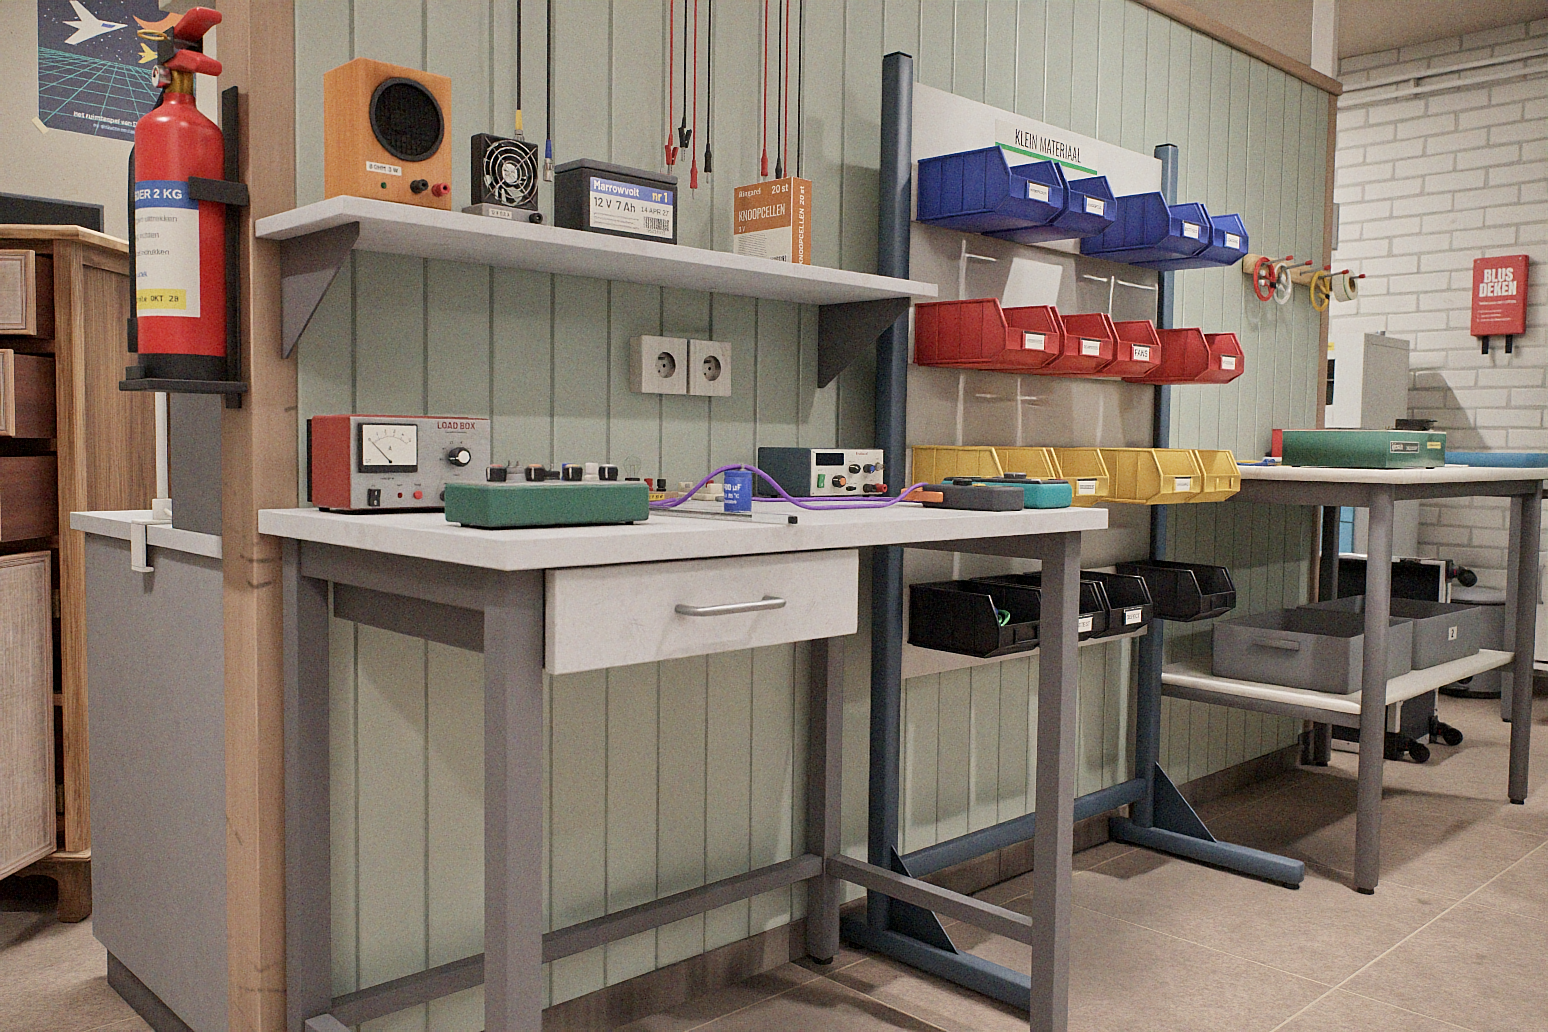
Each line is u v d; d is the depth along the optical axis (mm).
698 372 1929
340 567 1411
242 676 1550
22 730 2184
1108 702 2859
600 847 1893
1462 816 3094
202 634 1671
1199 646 3139
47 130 3500
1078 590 1808
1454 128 4829
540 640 1184
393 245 1540
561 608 1176
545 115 1762
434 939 1708
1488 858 2777
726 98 1988
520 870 1182
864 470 2012
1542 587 4140
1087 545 2592
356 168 1362
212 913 1676
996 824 2441
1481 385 4789
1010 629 2069
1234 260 2584
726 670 2050
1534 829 2995
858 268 2217
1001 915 1889
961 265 2261
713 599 1306
